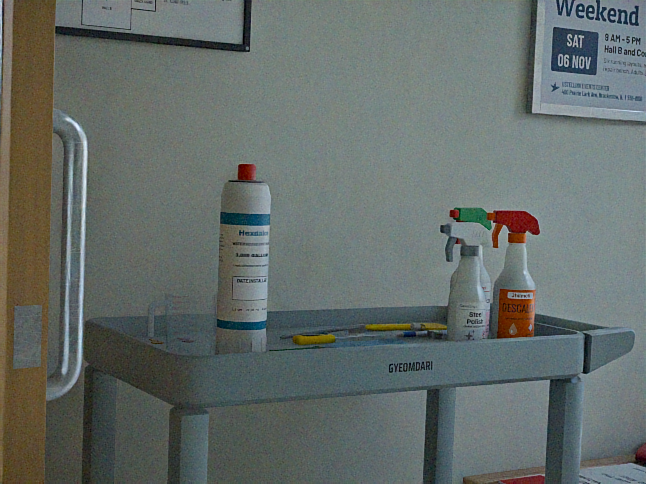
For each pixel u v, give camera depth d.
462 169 2.696
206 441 1.773
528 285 2.144
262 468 2.475
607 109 2.892
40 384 1.108
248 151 2.401
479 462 2.789
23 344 1.093
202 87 2.336
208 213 2.364
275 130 2.430
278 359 1.817
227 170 2.379
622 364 3.018
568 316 2.905
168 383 1.767
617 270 2.983
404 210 2.618
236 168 2.389
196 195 2.346
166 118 2.300
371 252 2.580
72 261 1.194
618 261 2.982
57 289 2.209
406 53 2.589
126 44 2.245
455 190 2.690
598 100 2.889
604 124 2.921
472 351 2.020
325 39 2.477
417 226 2.641
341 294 2.547
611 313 2.983
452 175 2.682
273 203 2.441
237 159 2.389
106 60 2.226
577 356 2.153
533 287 2.153
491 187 2.745
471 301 2.073
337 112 2.506
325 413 2.548
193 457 1.761
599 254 2.945
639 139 2.989
